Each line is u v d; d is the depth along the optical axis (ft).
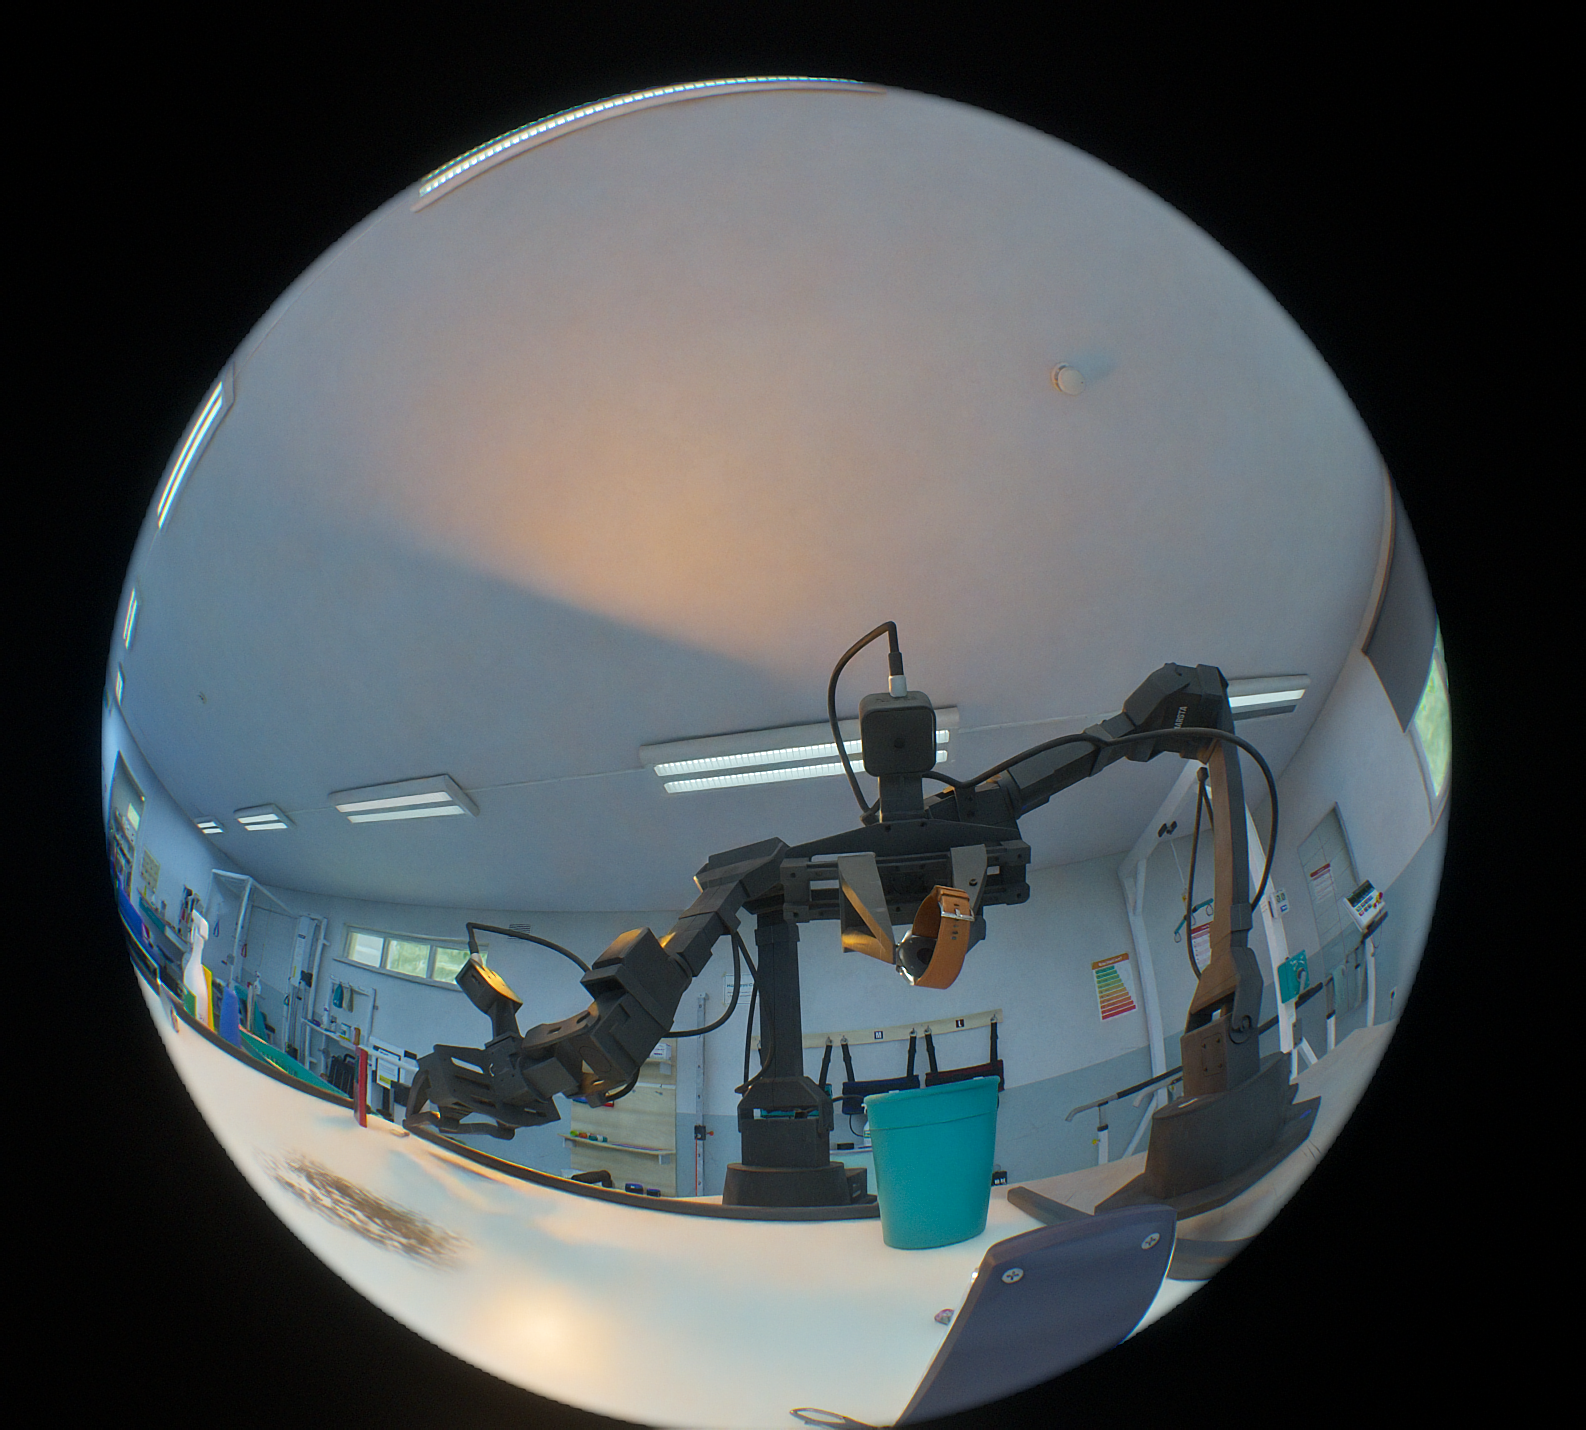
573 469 4.155
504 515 4.434
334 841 10.136
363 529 4.156
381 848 10.166
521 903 12.016
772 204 2.178
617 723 6.935
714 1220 0.883
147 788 7.152
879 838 1.090
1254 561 4.320
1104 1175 1.068
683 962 1.362
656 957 1.301
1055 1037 8.507
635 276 2.691
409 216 1.117
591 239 2.289
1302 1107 0.418
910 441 4.036
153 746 6.581
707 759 7.279
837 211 2.224
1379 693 4.024
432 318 2.486
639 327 3.110
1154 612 5.300
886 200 2.071
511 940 11.894
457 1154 1.011
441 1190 0.582
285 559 4.081
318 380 2.408
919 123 1.072
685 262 2.635
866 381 3.592
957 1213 0.590
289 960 11.952
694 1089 9.283
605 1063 1.042
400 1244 0.240
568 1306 0.271
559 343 3.106
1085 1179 1.121
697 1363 0.186
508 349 3.033
